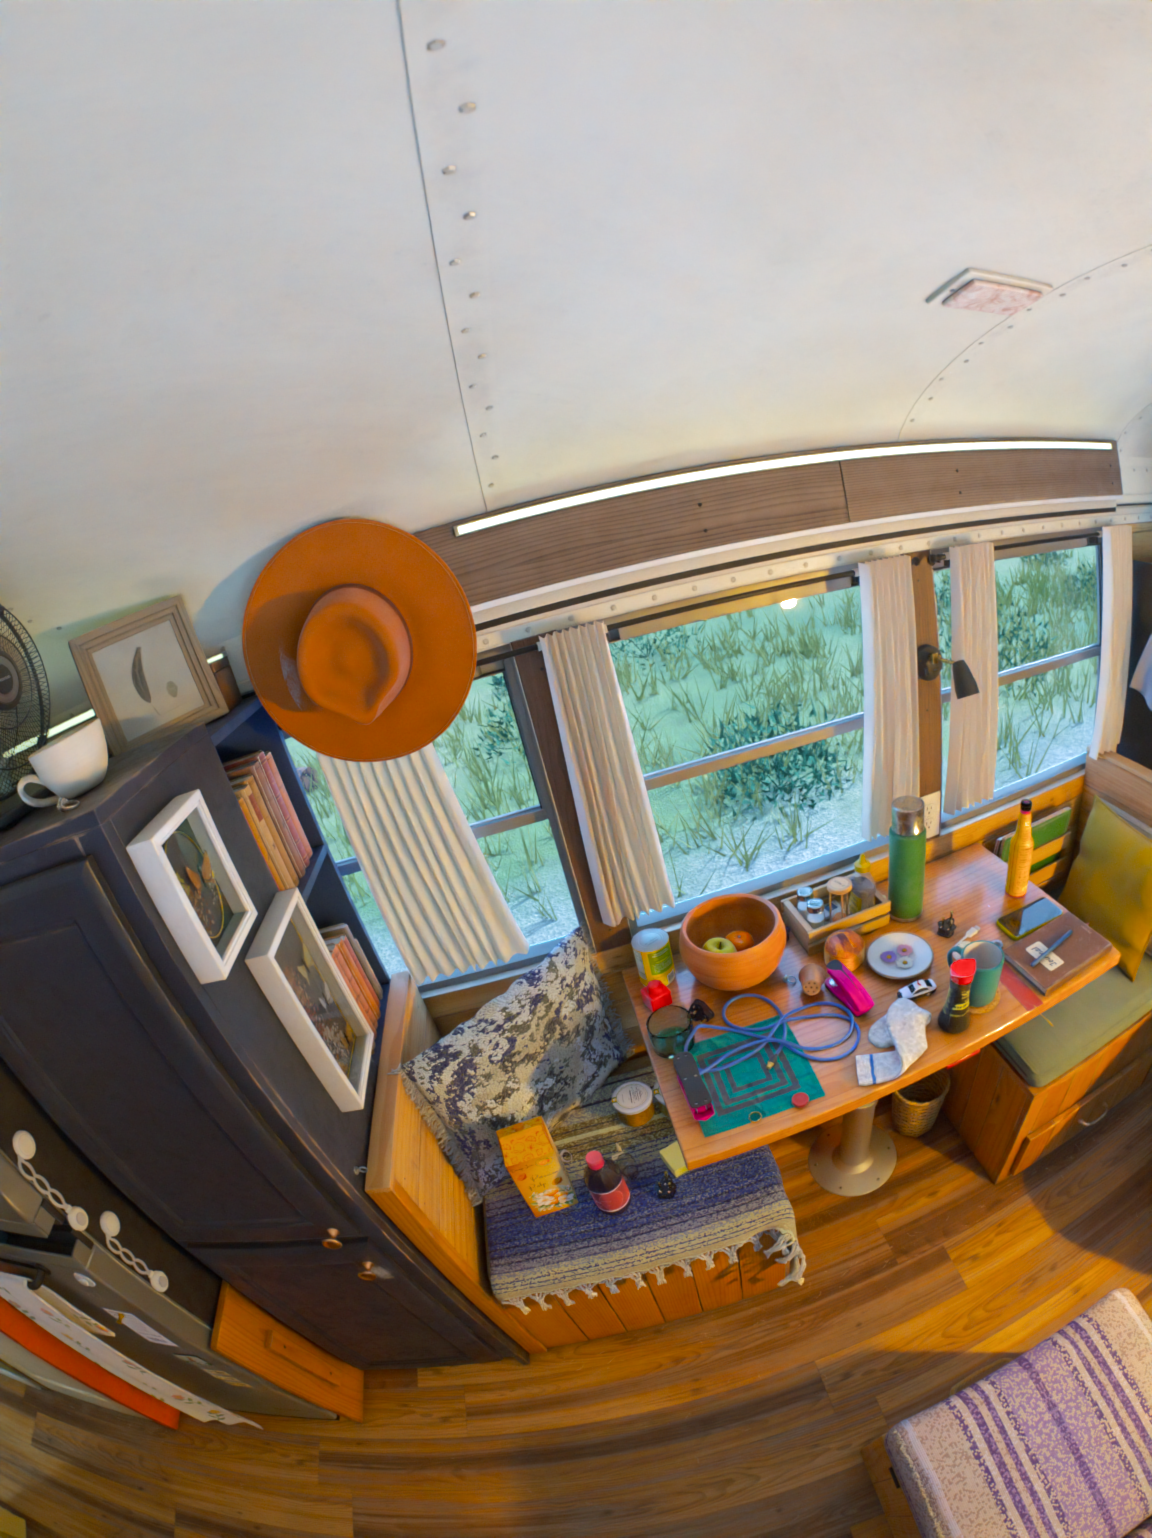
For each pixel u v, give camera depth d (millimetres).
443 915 1214
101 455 479
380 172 261
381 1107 935
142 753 699
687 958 1182
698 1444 830
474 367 611
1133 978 1078
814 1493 637
